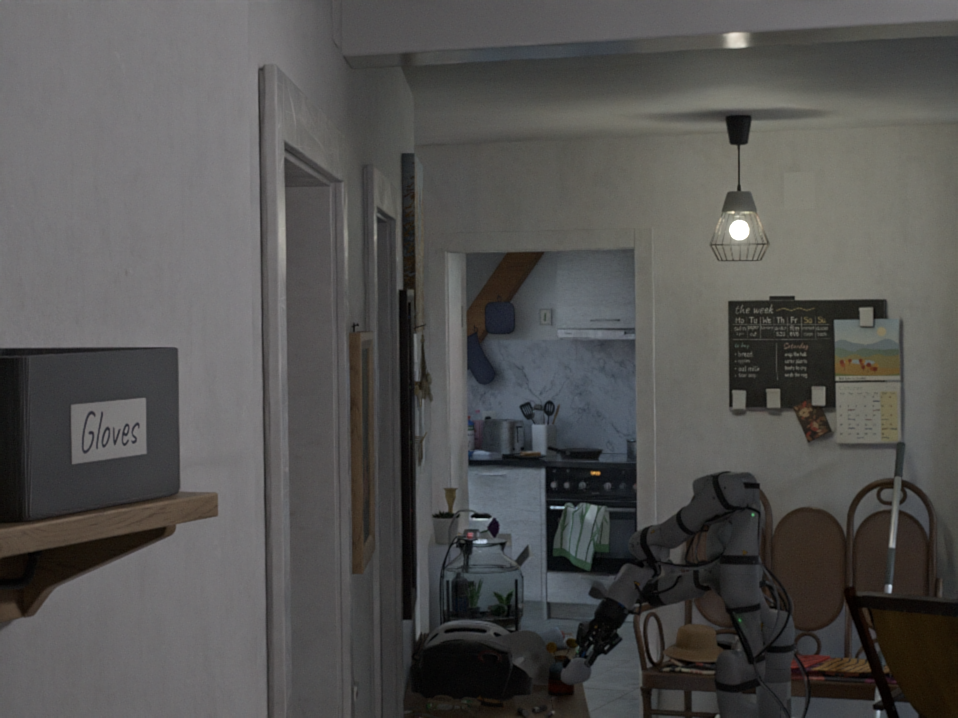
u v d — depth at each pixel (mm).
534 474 12669
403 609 5448
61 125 1990
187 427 2189
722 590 5337
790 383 8566
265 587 2406
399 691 5208
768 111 7635
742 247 8646
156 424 1782
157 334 2138
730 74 6308
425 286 9183
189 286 2192
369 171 4256
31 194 1948
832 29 3404
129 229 2093
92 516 1676
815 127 8418
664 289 8776
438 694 5554
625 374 13058
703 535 8627
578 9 3539
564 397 13213
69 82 2002
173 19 2164
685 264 8739
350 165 3887
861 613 6813
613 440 13100
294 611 3431
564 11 3549
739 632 5308
